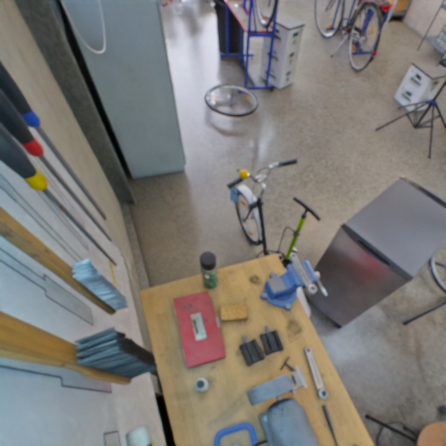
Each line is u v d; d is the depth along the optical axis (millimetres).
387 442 1652
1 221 219
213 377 889
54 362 234
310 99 3367
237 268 1094
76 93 1495
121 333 298
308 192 2590
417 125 3195
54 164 491
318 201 2549
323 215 2473
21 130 308
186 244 2149
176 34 3738
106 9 1435
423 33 4715
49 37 1269
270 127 3000
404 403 1773
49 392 265
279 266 1123
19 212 318
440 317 2113
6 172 318
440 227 1396
